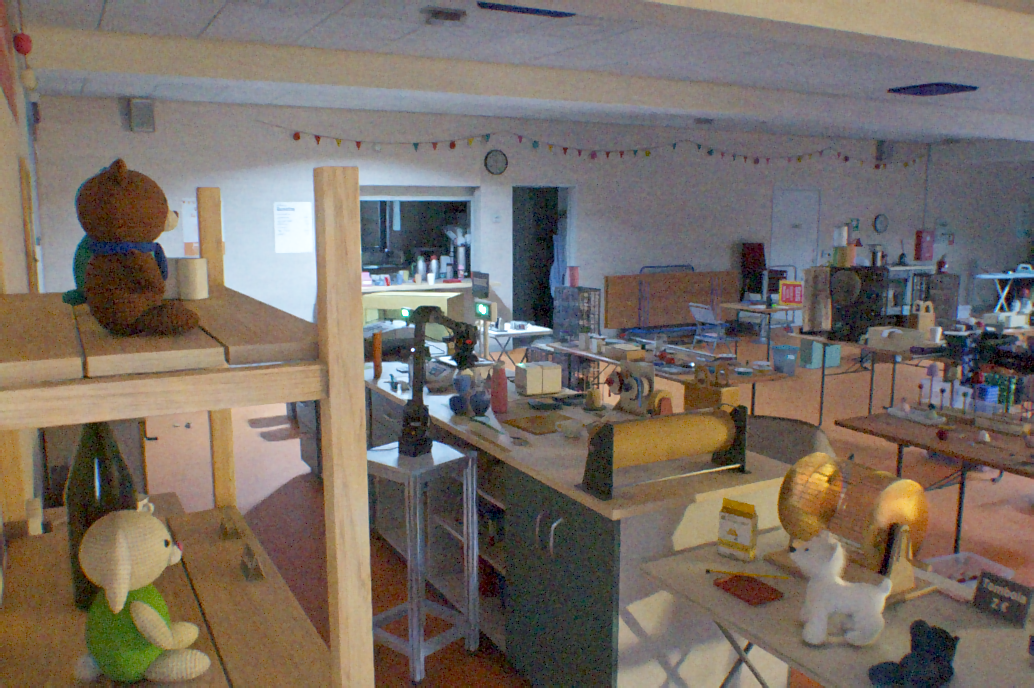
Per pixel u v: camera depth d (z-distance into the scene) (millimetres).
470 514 3379
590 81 7107
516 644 3198
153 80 5828
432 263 10824
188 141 8938
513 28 5429
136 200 811
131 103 8508
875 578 2390
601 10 3840
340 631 834
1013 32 4852
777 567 2517
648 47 6055
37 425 688
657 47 6053
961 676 1911
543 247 14082
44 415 690
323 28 5405
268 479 5763
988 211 15296
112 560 865
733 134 12309
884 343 6344
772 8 3996
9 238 2442
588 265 11461
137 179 823
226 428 1470
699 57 6441
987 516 5034
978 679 1897
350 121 9709
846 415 7561
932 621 2172
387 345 5213
